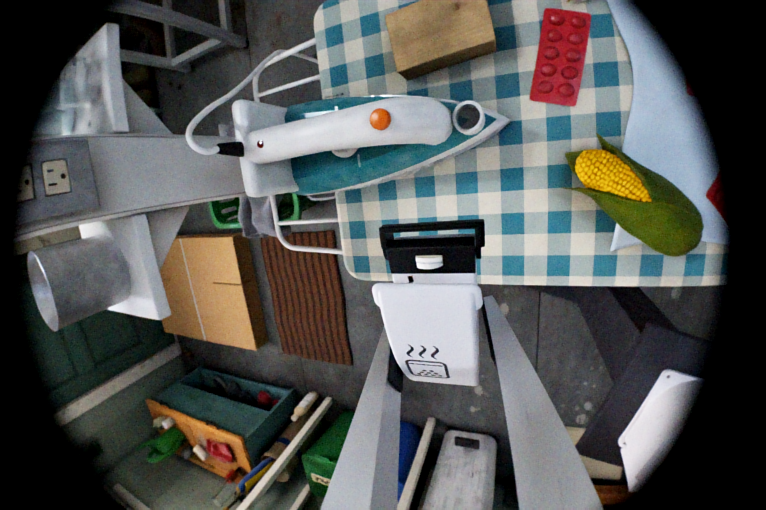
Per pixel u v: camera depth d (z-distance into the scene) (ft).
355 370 5.383
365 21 1.179
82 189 0.895
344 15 1.203
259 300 5.837
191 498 5.000
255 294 5.750
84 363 5.393
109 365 5.863
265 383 6.436
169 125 5.696
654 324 1.072
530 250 1.164
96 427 5.420
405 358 0.446
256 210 4.167
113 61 1.061
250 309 5.626
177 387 6.379
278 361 6.092
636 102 0.903
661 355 1.070
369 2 1.153
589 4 0.879
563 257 1.123
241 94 4.878
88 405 5.298
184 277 6.070
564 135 1.024
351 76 1.259
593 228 1.059
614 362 1.589
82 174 0.892
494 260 1.226
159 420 5.595
